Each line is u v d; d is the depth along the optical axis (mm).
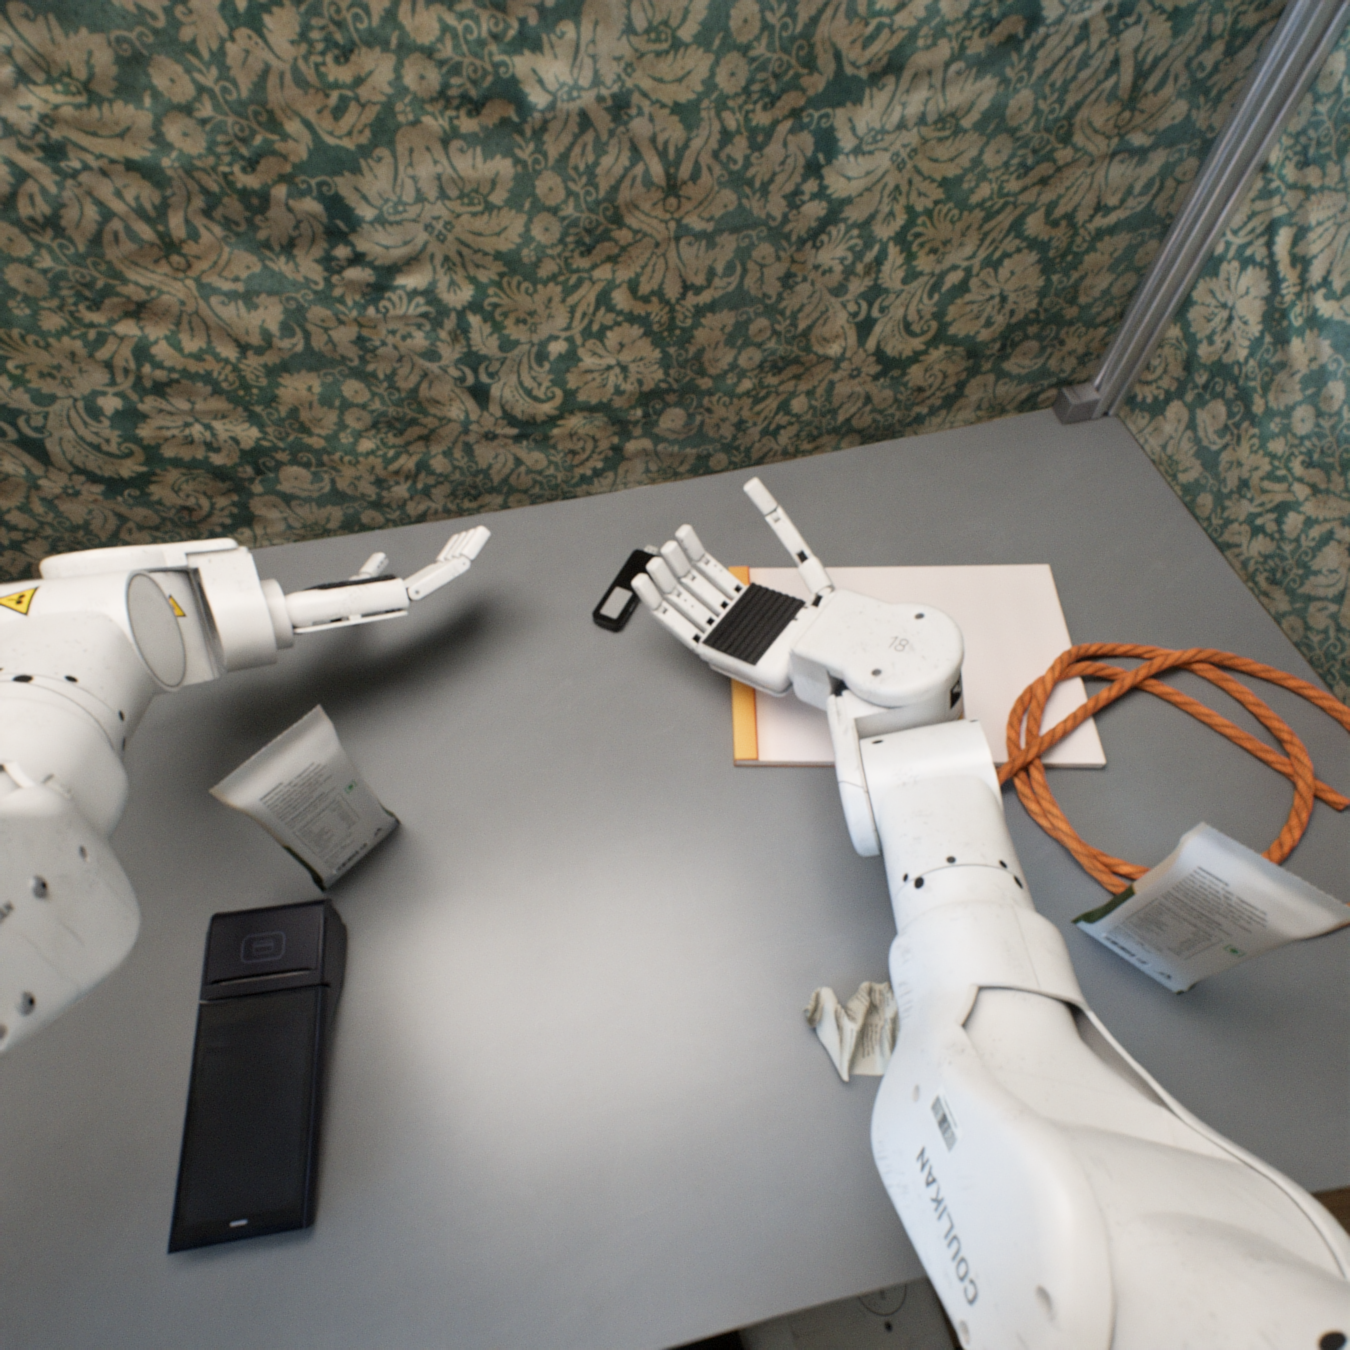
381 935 654
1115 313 853
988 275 783
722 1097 591
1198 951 546
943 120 666
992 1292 326
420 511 861
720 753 729
